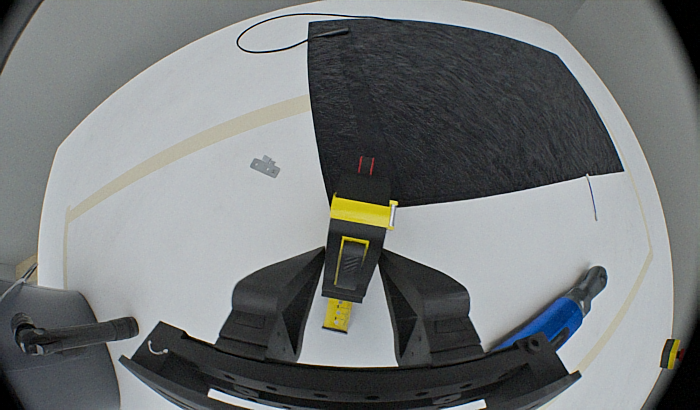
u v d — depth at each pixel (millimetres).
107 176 219
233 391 54
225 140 216
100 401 81
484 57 243
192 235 185
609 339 102
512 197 181
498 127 202
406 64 234
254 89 237
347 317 147
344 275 111
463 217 178
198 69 267
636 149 191
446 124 204
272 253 178
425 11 294
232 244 181
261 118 221
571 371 106
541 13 376
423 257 170
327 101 218
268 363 51
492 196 182
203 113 232
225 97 237
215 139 217
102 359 120
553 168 184
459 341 51
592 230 158
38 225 626
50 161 384
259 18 305
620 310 111
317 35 249
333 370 51
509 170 185
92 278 171
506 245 167
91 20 164
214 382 55
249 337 56
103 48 248
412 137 200
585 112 214
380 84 223
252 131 217
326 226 183
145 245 184
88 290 165
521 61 246
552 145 193
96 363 108
